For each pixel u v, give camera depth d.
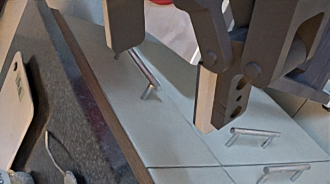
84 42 0.646
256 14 0.090
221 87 0.126
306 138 0.932
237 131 0.584
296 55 0.101
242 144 0.655
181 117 0.607
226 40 0.109
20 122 0.528
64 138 0.443
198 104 0.137
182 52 0.553
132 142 0.463
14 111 0.558
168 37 0.583
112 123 0.468
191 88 0.756
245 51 0.100
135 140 0.468
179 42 0.561
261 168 0.612
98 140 0.384
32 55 0.579
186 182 0.451
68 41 0.606
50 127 0.480
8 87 0.604
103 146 0.379
